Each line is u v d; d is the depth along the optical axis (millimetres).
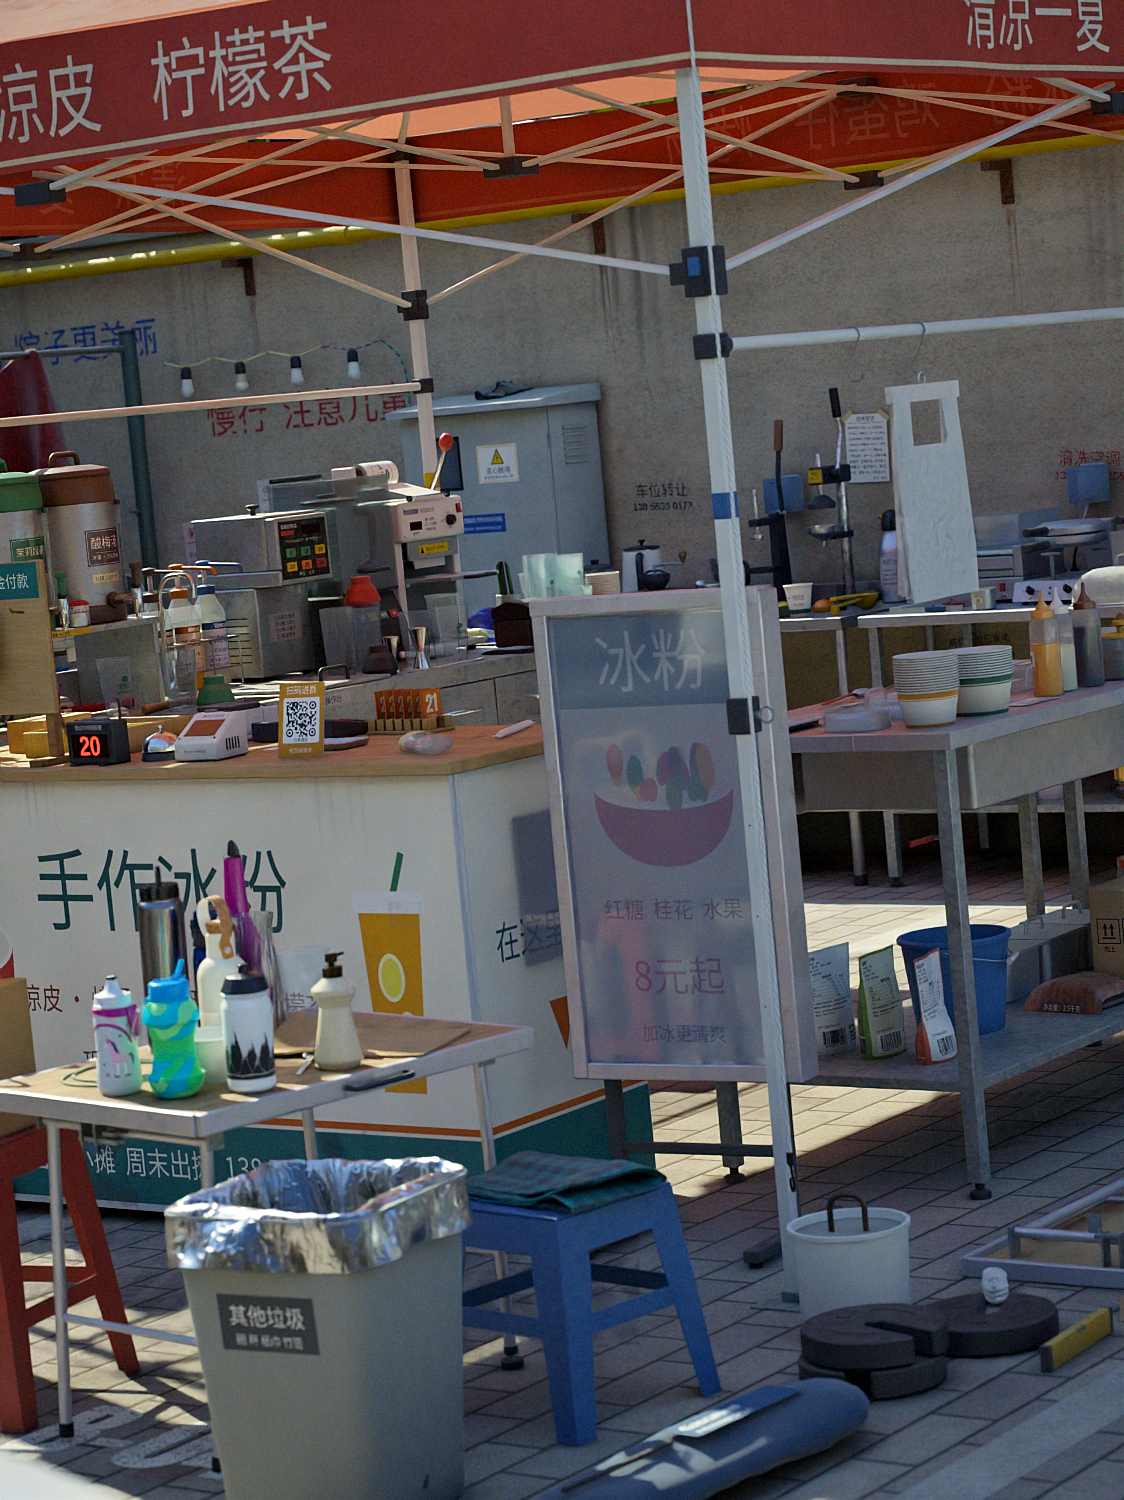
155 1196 6992
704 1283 6167
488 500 11670
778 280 11277
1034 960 7384
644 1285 5564
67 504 8457
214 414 12727
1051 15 6689
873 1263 5660
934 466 6366
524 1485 5120
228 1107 5223
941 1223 6436
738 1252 6363
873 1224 5773
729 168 9239
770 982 5917
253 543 8987
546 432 11503
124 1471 5373
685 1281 5472
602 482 11739
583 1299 5318
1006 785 6987
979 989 6982
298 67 6214
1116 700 6984
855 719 6635
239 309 12594
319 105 6202
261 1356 4934
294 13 6201
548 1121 6633
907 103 8913
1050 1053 6791
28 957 7110
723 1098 6896
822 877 10941
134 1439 5539
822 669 11372
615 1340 5852
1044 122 8632
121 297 12913
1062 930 7519
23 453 12417
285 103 6239
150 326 12848
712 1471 4891
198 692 8509
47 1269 5969
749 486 11443
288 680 8854
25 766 7078
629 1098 6838
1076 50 6757
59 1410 5559
